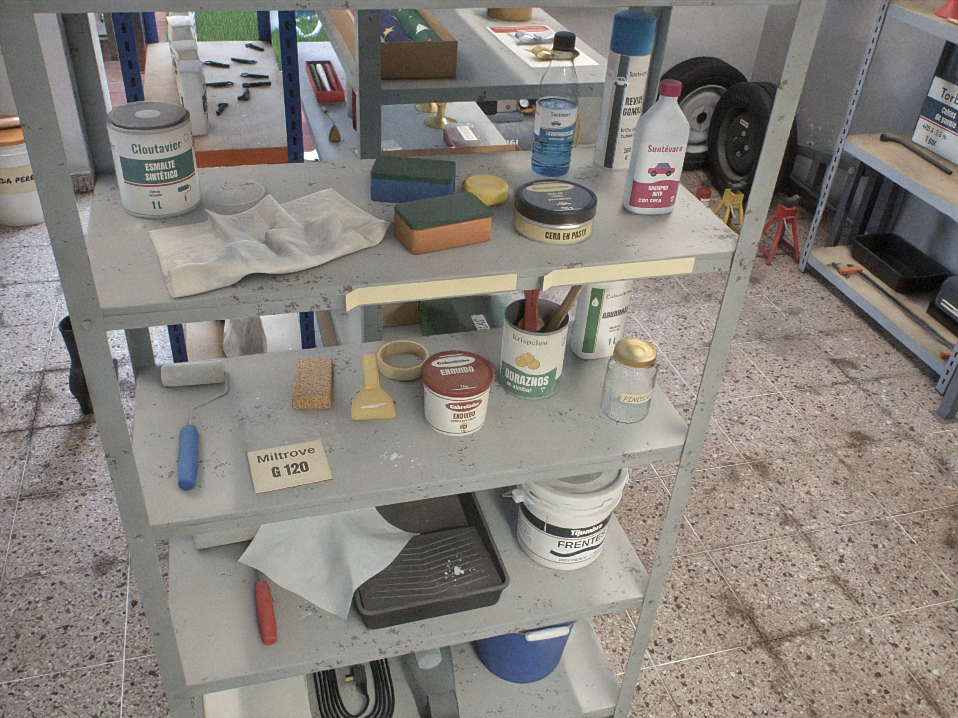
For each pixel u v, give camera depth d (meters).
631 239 1.221
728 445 2.727
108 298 1.022
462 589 1.562
